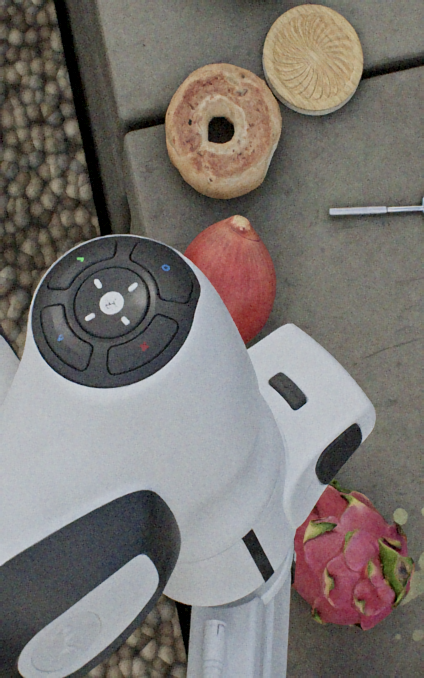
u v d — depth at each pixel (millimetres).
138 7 1322
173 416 721
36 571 721
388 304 1272
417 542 1225
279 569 884
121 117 1300
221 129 1300
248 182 1263
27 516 721
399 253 1284
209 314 728
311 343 873
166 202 1281
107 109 1642
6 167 1773
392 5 1339
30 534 723
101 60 1347
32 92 1798
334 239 1283
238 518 797
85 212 1766
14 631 723
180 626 1758
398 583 1112
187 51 1315
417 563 1221
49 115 1793
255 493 800
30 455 720
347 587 1129
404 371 1259
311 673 1194
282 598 924
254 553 820
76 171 1778
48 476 719
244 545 810
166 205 1280
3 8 1822
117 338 712
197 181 1262
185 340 714
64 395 710
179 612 1762
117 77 1305
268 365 864
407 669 1200
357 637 1203
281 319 1263
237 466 770
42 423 717
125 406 707
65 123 1792
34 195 1767
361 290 1273
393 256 1283
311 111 1302
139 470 732
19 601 720
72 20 1811
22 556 720
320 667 1195
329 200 1291
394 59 1329
